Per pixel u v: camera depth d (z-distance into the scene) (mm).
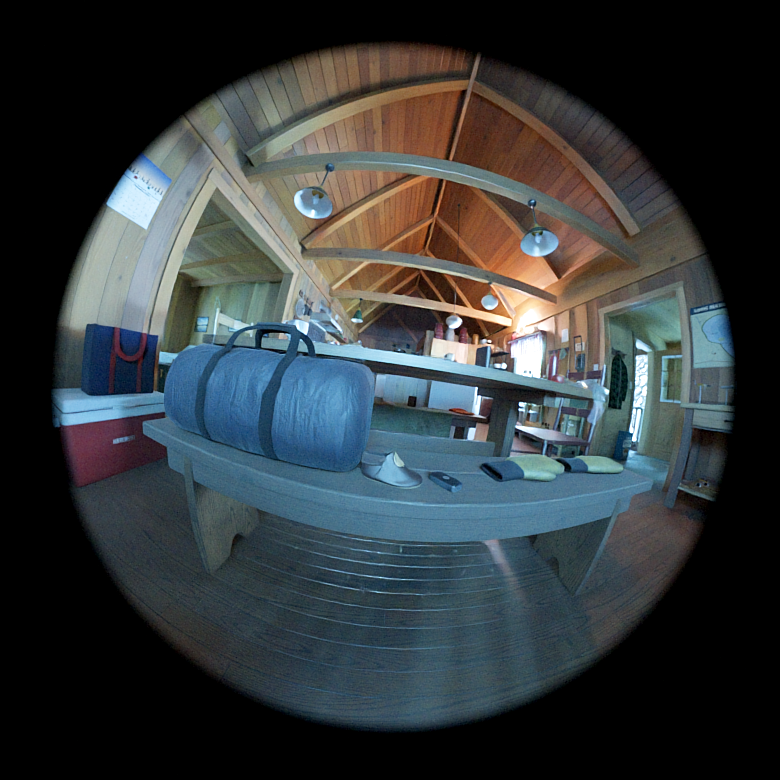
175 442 292
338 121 1084
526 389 867
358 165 1082
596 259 1717
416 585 458
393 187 2420
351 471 385
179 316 3050
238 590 300
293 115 816
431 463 492
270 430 305
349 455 330
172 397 294
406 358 673
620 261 1349
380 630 298
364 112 1094
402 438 1118
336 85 704
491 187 1105
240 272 3036
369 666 203
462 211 3280
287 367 348
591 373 1010
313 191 1090
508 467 419
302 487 297
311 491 297
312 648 221
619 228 1184
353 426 329
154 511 385
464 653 232
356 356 671
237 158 861
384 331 8322
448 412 1768
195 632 147
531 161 1467
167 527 363
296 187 1595
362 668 197
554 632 229
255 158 950
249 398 311
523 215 2279
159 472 583
